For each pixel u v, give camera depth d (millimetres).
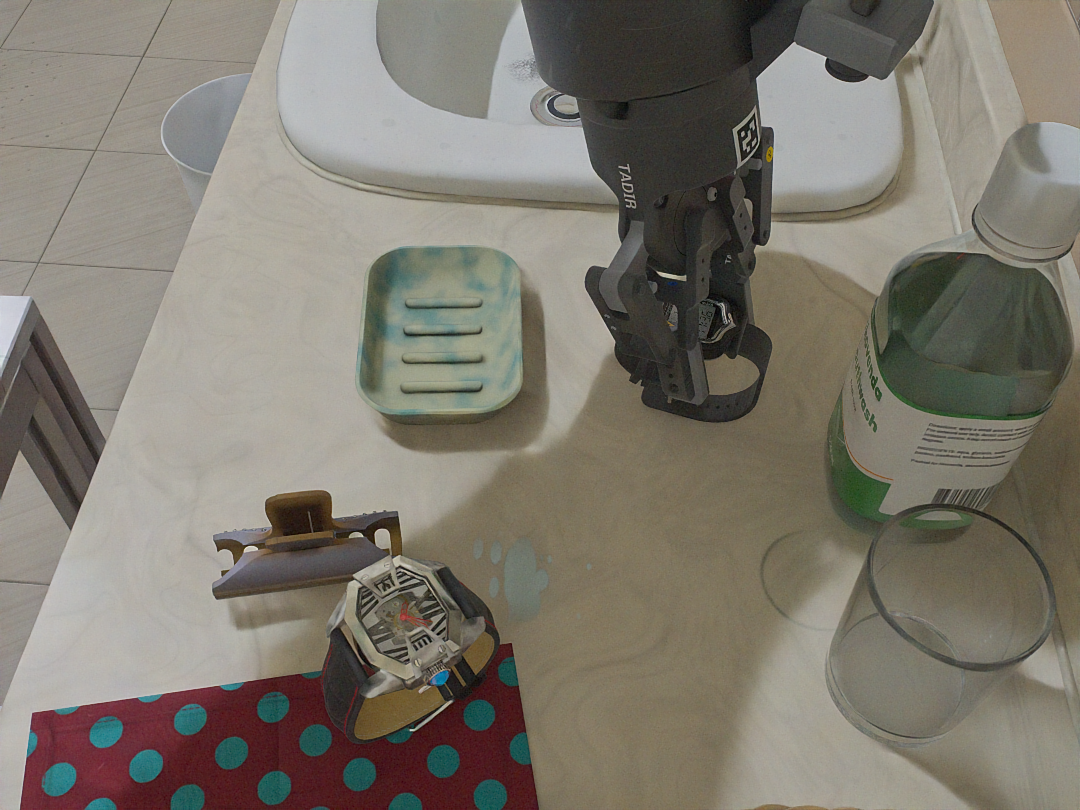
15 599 1456
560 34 400
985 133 644
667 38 386
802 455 569
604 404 588
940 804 457
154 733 470
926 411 452
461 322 615
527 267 652
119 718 474
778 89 730
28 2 2340
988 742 474
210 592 514
